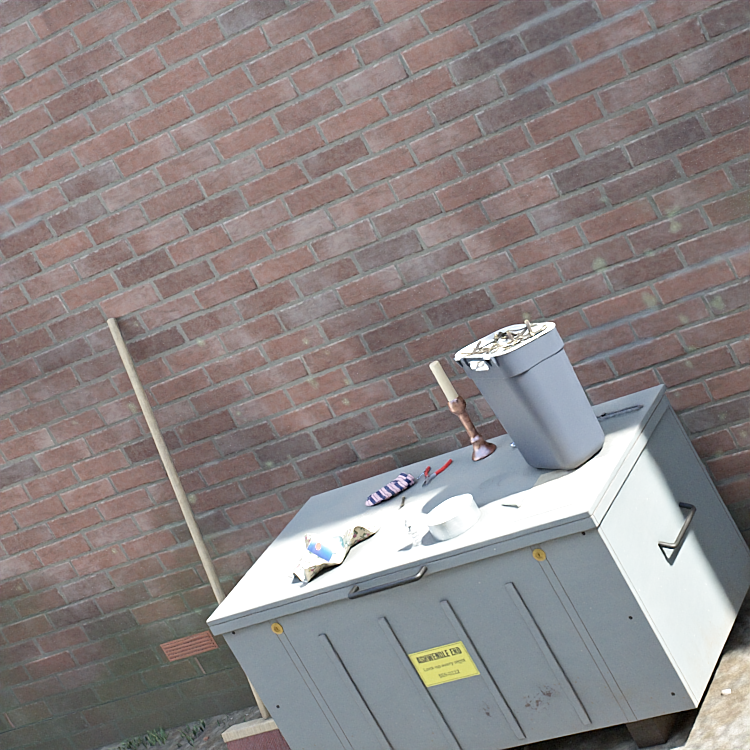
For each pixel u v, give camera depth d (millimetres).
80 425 5854
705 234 4740
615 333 4963
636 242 4822
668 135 4662
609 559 4391
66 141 5403
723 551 4839
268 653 4948
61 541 6100
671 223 4761
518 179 4880
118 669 6243
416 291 5153
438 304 5146
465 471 5002
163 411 5699
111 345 5666
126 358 5594
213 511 5795
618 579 4406
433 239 5061
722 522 4887
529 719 4693
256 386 5515
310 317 5333
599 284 4919
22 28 5294
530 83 4749
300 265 5269
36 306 5714
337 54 4932
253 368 5492
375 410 5382
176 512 5853
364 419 5415
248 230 5287
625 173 4755
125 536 5982
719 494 5050
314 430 5504
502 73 4767
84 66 5265
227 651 6016
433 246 5073
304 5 4910
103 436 5835
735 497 5035
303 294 5309
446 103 4866
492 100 4811
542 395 4535
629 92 4654
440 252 5071
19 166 5511
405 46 4846
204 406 5627
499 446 5046
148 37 5142
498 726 4743
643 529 4542
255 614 4888
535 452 4655
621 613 4444
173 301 5504
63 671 6356
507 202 4920
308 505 5417
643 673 4493
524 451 4700
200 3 5032
